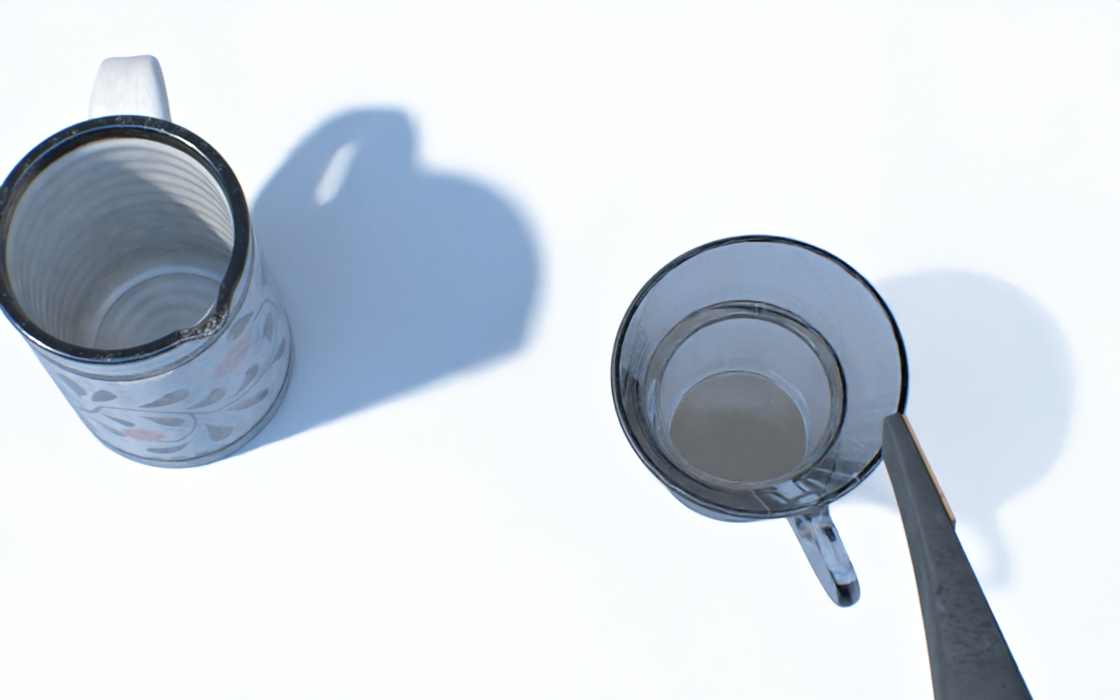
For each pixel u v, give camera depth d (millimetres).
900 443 497
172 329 773
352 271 788
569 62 810
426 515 762
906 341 778
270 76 810
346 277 787
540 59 811
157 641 750
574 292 785
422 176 798
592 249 789
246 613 753
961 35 812
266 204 796
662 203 794
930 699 741
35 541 761
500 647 748
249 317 697
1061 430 768
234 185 679
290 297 785
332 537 760
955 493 762
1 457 770
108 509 764
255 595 754
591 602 752
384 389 775
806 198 794
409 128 804
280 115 806
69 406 775
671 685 744
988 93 805
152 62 709
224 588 755
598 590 753
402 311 783
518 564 756
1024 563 754
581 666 746
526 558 757
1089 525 758
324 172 799
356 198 796
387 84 809
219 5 819
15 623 753
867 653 746
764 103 805
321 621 752
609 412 772
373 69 811
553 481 765
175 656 749
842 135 801
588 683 744
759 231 790
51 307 735
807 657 746
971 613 473
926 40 811
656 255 788
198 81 810
